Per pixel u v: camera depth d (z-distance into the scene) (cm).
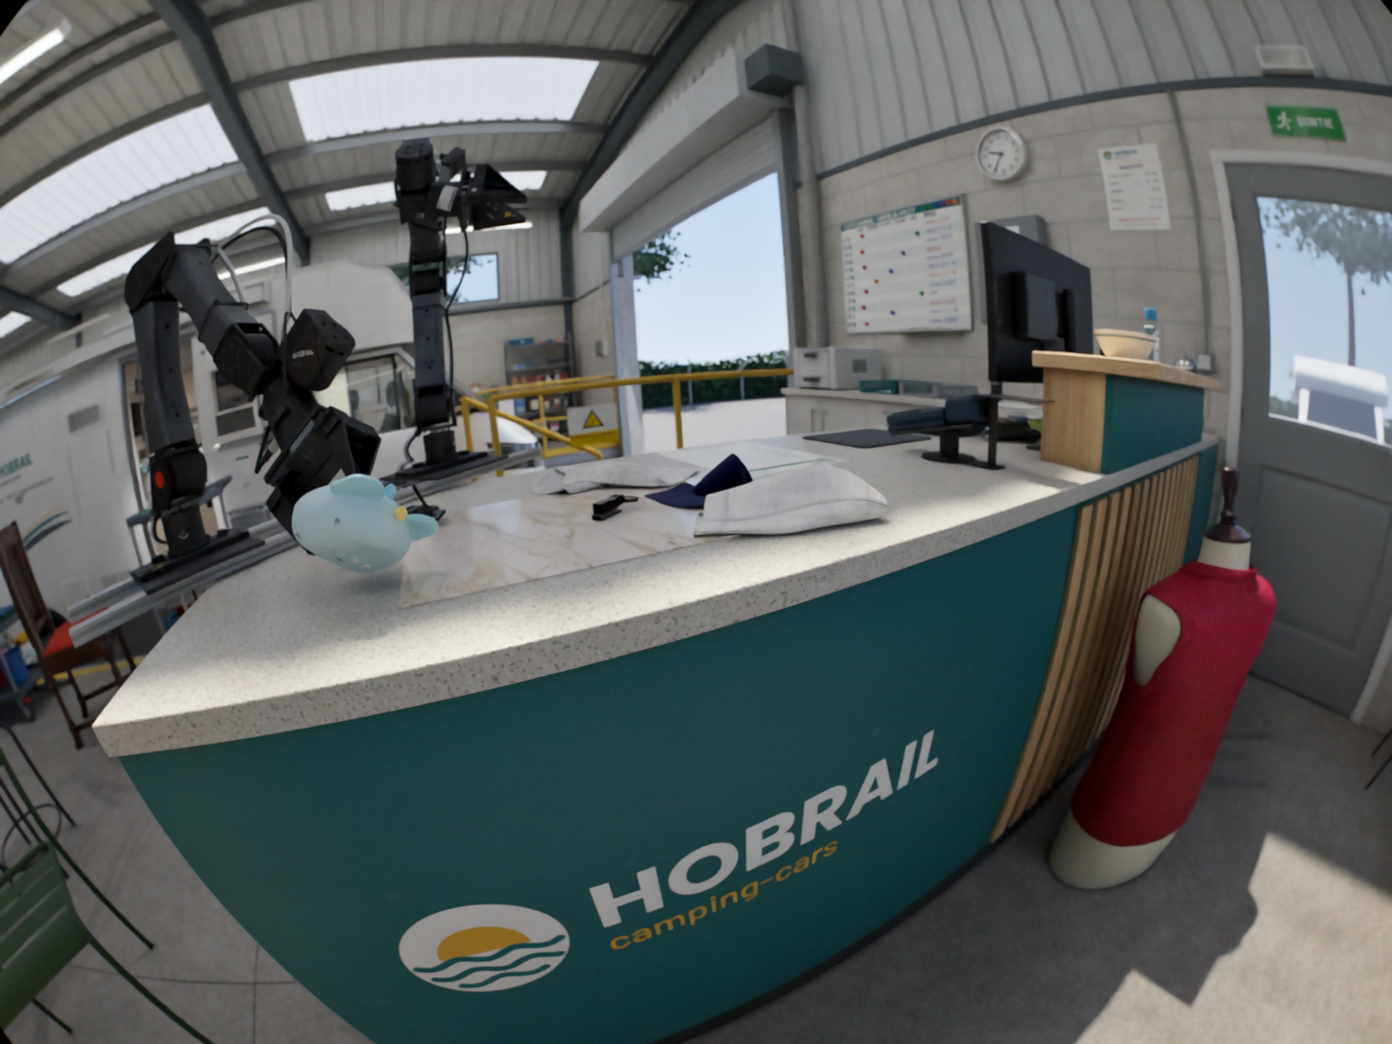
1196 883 67.3
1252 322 110.8
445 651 32.8
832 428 291.0
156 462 40.6
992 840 92.3
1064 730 96.8
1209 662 61.0
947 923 84.4
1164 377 60.8
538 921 41.9
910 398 231.8
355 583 45.2
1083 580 77.5
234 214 443.2
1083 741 107.5
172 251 33.2
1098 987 55.9
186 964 49.6
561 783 39.3
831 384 285.2
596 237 731.4
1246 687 124.7
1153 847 72.9
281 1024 48.7
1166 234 132.4
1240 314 114.1
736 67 275.2
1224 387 97.4
